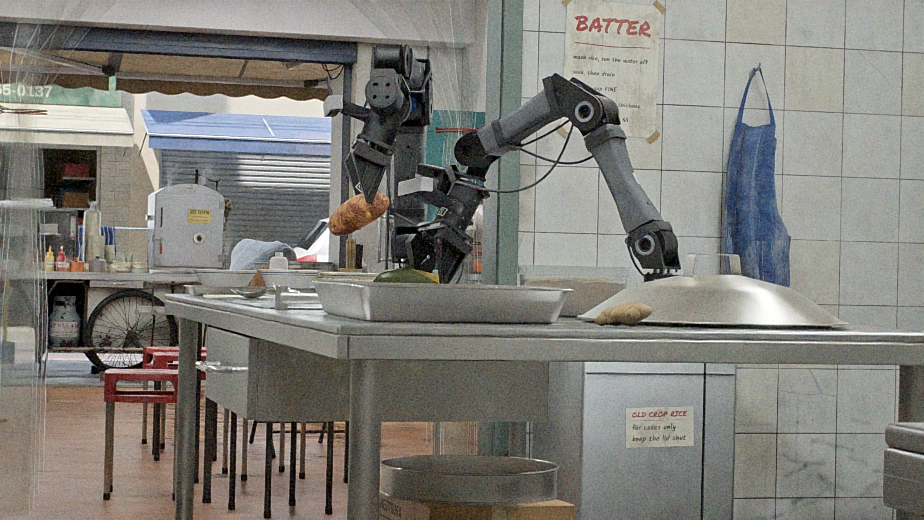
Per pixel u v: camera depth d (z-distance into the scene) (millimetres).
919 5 5942
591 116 3309
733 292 2406
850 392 5879
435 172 3538
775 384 5813
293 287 3781
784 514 5820
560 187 5631
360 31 13244
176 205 14104
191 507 3839
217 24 12981
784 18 5821
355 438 2183
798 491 5832
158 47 13170
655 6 5707
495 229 5588
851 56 5881
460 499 3556
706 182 5753
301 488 7443
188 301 3493
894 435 878
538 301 2329
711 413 5252
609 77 5669
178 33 13204
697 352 2260
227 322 2996
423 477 3579
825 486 5856
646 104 5700
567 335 2217
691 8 5741
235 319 2913
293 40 13418
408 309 2296
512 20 5578
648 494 5203
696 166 5745
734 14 5778
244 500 7028
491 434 5576
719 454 5258
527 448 5603
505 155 5571
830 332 2307
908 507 864
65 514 6540
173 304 3726
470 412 2874
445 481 3562
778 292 2434
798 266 5833
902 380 2377
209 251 14168
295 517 6589
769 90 5808
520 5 5584
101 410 11073
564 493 5276
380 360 2191
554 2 5626
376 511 2188
